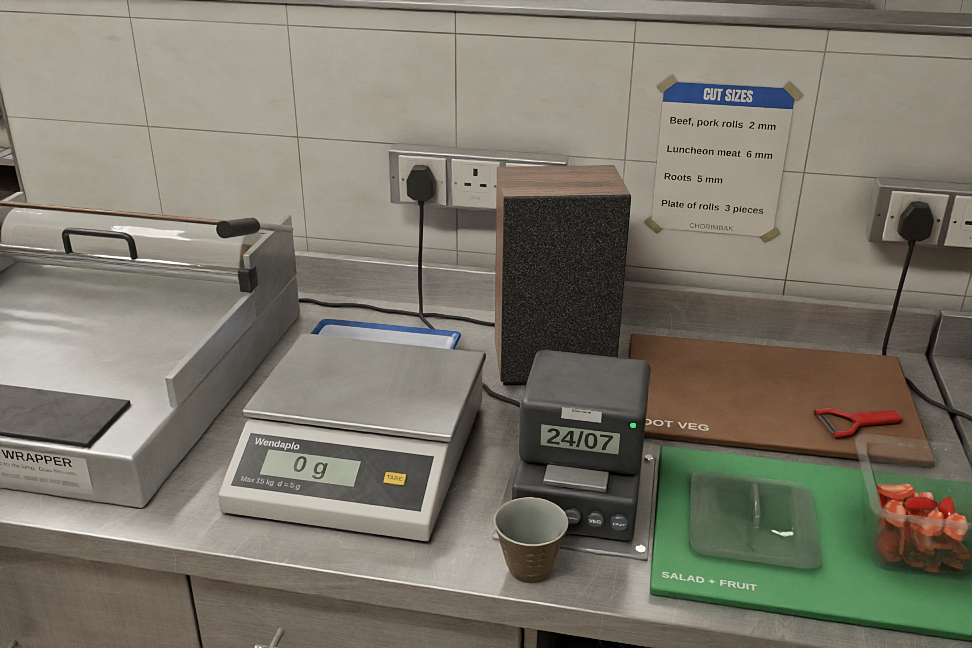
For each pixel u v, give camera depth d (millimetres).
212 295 1666
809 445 1402
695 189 1657
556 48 1594
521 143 1682
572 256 1457
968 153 1541
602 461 1228
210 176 1836
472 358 1451
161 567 1243
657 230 1707
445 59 1640
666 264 1734
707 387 1540
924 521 1179
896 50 1491
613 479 1231
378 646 1260
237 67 1722
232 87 1742
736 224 1671
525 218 1422
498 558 1209
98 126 1834
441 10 1602
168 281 1713
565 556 1213
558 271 1468
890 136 1553
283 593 1249
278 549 1220
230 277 1585
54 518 1270
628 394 1225
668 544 1213
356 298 1848
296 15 1656
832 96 1542
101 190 1900
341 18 1642
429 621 1220
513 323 1506
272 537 1240
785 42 1518
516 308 1493
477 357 1454
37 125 1860
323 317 1778
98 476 1273
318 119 1737
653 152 1643
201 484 1336
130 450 1262
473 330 1738
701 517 1260
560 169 1522
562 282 1477
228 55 1715
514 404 1520
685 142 1622
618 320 1515
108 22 1731
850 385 1545
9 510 1284
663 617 1122
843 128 1562
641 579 1178
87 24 1741
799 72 1535
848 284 1683
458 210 1766
